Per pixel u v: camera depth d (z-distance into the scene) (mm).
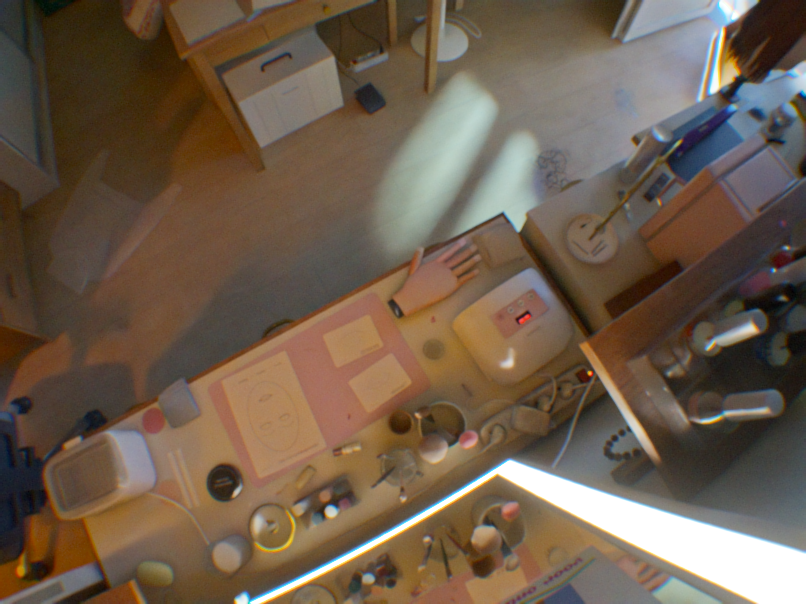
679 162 1004
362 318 873
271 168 1876
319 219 1792
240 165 1883
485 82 2041
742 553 147
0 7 1933
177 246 1754
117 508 744
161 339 1623
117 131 1966
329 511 678
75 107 2035
